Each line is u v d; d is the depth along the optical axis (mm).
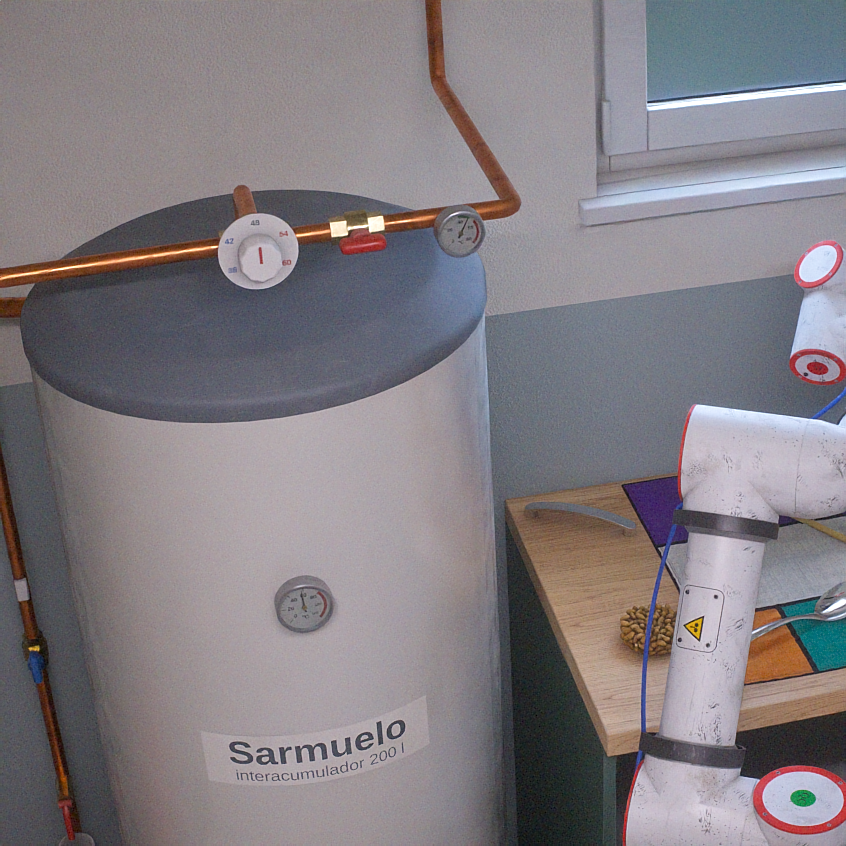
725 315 2849
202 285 2209
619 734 2416
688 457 2140
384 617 2222
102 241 2349
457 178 2652
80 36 2442
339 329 2094
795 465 2098
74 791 3047
